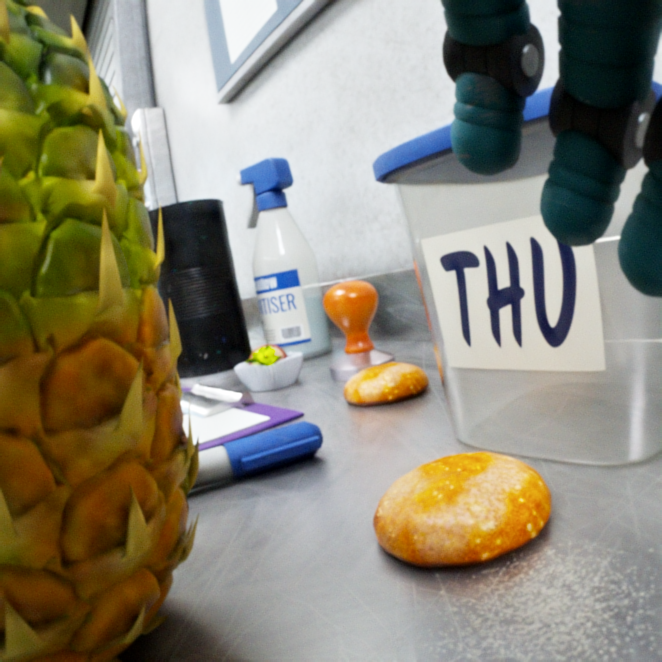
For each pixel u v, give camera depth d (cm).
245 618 11.9
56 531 7.3
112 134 10.2
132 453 9.2
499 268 17.3
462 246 18.4
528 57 7.0
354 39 52.5
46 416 7.5
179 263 52.0
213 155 93.8
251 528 17.6
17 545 6.6
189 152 105.0
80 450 7.9
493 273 17.5
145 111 112.7
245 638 11.0
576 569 10.7
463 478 14.1
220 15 74.7
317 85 60.7
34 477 6.8
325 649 10.2
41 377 7.6
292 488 20.8
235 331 54.9
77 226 8.4
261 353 42.8
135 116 114.4
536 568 11.4
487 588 11.2
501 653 8.7
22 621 6.5
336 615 11.5
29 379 7.2
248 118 78.5
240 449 22.6
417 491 14.4
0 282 7.0
